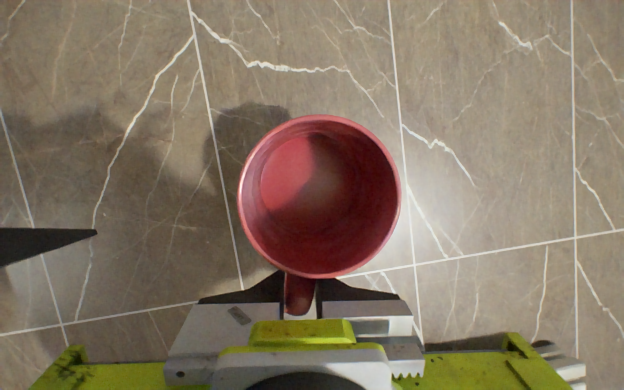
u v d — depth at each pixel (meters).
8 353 0.242
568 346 0.280
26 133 0.221
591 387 0.288
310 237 0.224
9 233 0.105
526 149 0.251
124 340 0.248
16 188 0.225
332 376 0.088
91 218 0.232
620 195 0.263
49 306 0.239
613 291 0.276
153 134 0.227
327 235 0.221
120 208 0.233
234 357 0.091
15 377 0.245
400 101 0.238
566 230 0.264
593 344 0.282
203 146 0.231
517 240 0.261
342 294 0.143
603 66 0.246
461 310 0.267
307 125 0.158
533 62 0.241
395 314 0.125
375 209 0.180
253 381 0.089
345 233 0.204
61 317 0.241
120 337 0.247
